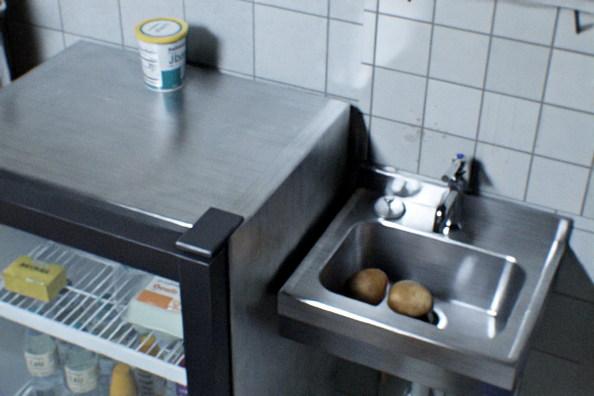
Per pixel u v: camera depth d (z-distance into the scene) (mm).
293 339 1588
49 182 1467
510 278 1638
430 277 1716
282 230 1535
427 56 1605
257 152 1547
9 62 1914
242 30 1753
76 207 1417
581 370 1812
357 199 1769
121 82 1747
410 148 1715
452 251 1672
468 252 1659
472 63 1575
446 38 1573
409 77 1641
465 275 1681
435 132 1674
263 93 1718
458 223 1689
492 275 1657
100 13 1883
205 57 1823
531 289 1557
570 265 1699
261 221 1442
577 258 1685
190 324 1387
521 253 1638
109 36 1903
